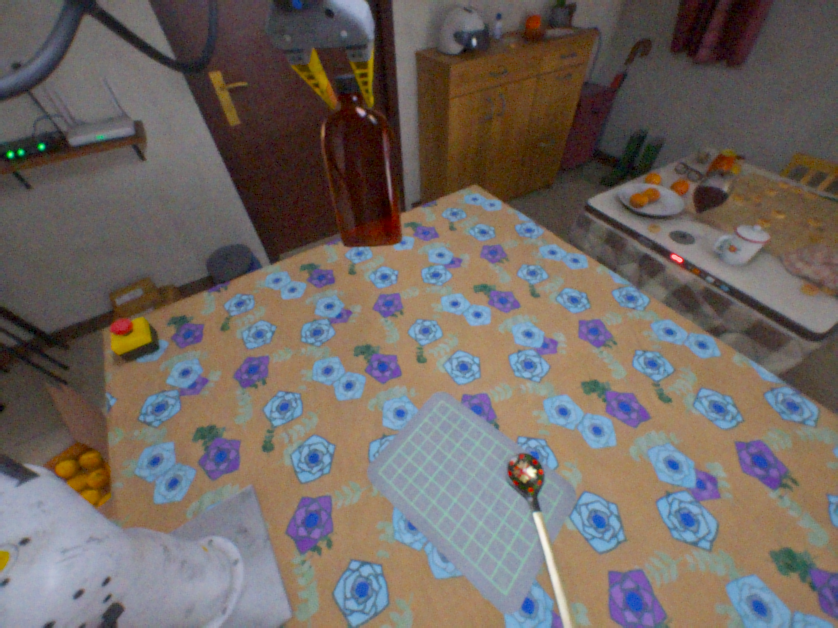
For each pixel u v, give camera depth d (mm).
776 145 2052
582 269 927
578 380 712
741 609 475
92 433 1252
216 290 929
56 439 1567
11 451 1539
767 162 2116
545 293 875
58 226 1598
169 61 212
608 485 582
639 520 548
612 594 491
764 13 1775
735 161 1435
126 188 1637
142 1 1298
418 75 1962
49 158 1283
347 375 741
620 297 857
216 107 1657
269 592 497
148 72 1426
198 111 1590
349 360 766
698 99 2278
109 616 305
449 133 1949
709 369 717
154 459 640
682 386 695
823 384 1598
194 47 1498
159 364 779
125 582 320
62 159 1302
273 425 674
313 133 1971
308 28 325
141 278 1932
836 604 475
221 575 477
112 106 1436
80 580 277
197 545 463
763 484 574
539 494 575
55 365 1836
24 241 1570
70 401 1310
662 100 2453
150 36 1365
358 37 328
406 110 2091
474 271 938
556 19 2065
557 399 687
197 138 1653
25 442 1564
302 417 683
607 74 2696
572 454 617
